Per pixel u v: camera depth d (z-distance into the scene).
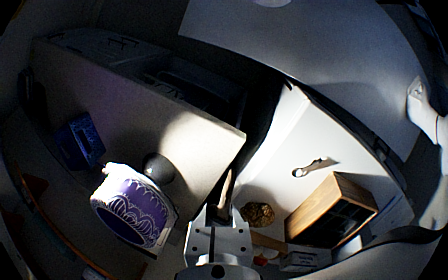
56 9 0.458
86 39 0.750
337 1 0.266
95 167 0.688
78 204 0.591
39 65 0.467
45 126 0.695
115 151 0.587
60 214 0.480
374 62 0.318
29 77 0.468
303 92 0.363
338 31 0.318
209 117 0.461
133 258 0.558
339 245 0.440
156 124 0.486
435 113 0.125
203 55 1.212
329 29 0.324
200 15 0.382
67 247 0.291
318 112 0.319
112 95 0.468
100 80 0.449
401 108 0.339
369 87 0.363
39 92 0.494
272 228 0.530
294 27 0.351
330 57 0.364
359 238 0.367
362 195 0.337
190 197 0.613
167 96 0.452
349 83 0.381
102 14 1.090
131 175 0.382
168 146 0.516
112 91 0.461
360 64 0.341
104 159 0.633
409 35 0.441
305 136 0.351
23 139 0.514
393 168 0.582
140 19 1.114
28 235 0.208
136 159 0.578
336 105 0.509
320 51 0.365
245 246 0.171
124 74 0.449
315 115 0.324
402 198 0.360
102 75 0.439
